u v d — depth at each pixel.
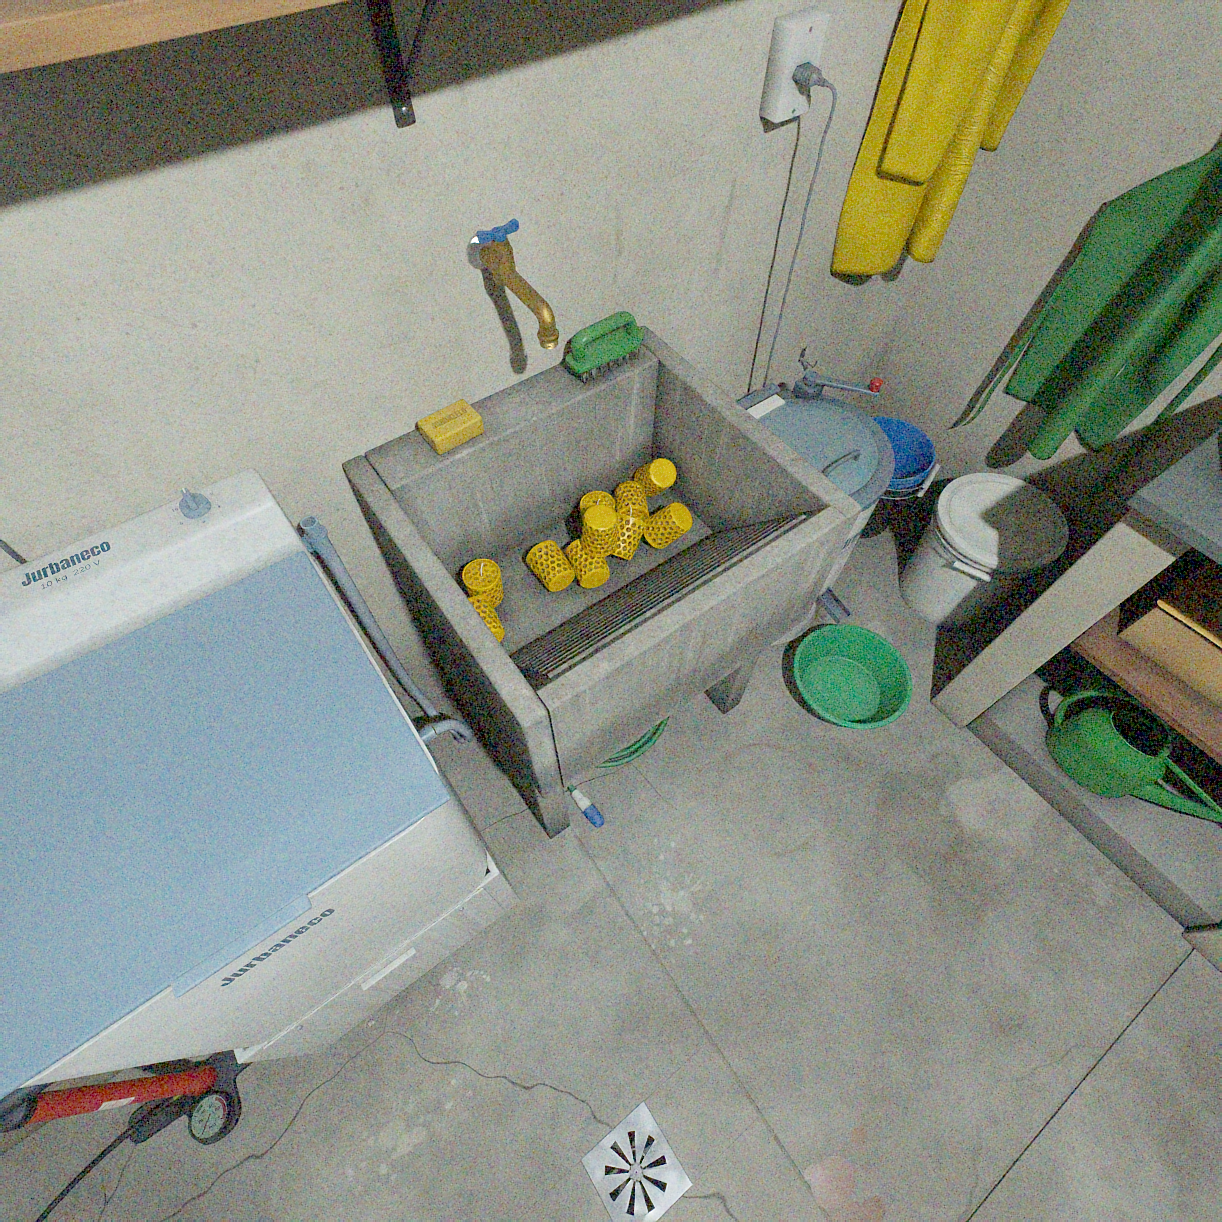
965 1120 1.310
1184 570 1.436
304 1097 1.328
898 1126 1.304
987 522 1.662
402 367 1.008
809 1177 1.264
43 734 0.807
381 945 1.056
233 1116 1.303
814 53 1.010
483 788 1.648
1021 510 1.684
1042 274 1.520
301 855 0.732
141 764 0.787
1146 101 1.245
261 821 0.752
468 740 1.536
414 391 1.051
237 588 0.918
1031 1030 1.387
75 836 0.744
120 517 0.915
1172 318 1.361
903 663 1.710
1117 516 1.653
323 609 0.900
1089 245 1.418
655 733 1.709
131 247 0.715
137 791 0.770
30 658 0.833
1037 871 1.549
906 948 1.464
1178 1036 1.386
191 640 0.875
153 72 0.635
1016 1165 1.277
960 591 1.735
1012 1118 1.313
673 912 1.500
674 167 1.049
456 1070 1.349
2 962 0.681
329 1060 1.359
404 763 0.786
